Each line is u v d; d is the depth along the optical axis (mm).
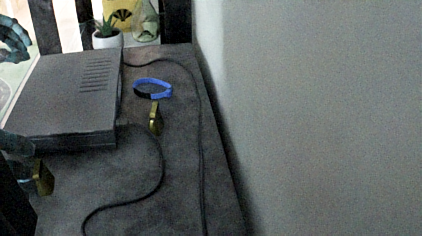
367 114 163
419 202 111
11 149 382
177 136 539
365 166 166
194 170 475
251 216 445
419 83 113
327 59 208
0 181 264
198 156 498
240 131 490
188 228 393
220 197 431
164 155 504
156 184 450
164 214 413
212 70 693
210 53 697
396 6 121
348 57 179
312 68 234
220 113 644
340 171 198
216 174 466
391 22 129
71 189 451
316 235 232
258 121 394
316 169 237
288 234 297
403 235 121
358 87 171
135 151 514
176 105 609
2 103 1628
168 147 518
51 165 492
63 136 491
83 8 1346
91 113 525
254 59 387
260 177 397
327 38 203
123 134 548
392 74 135
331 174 211
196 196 435
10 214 273
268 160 362
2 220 179
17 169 387
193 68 719
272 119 341
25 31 898
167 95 627
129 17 1213
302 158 265
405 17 116
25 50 918
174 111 594
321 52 216
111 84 595
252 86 408
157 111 540
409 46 117
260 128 387
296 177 280
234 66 494
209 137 533
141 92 627
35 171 421
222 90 605
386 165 143
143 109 604
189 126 558
